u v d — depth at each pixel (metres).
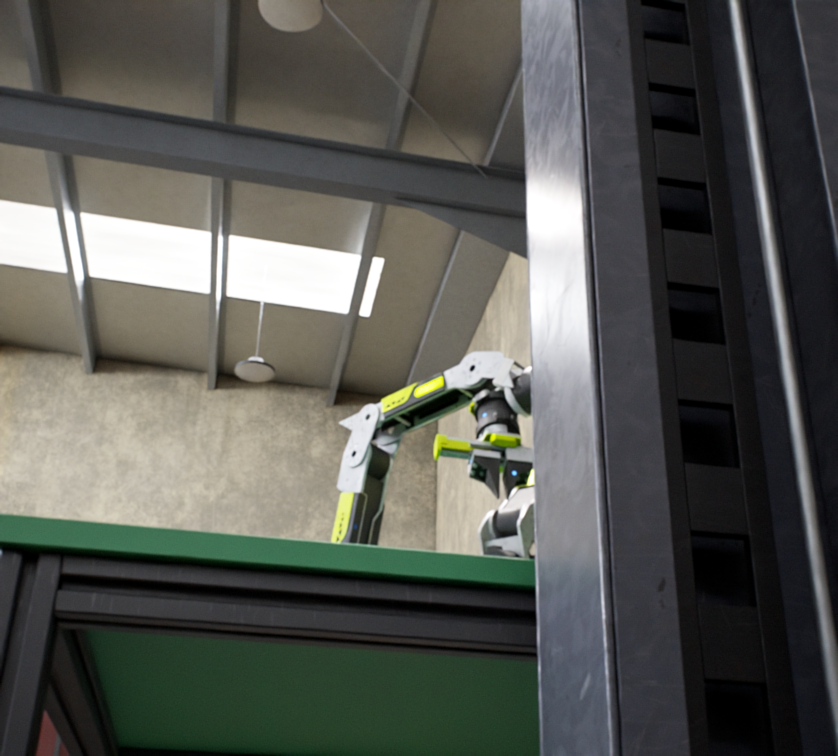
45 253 9.895
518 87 7.476
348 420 1.818
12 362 11.268
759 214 0.800
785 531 0.818
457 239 9.227
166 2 7.204
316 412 11.628
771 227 0.792
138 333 10.991
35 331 11.073
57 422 11.065
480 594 0.911
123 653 1.135
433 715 1.369
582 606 0.660
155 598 0.859
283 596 0.890
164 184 8.878
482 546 1.644
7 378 11.180
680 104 0.996
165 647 1.110
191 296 10.331
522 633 0.902
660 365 0.805
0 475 10.717
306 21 5.815
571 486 0.707
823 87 0.846
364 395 11.821
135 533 0.869
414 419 1.802
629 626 0.620
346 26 7.297
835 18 0.884
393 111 7.982
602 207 0.753
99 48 7.600
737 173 0.971
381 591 0.896
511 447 1.577
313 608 0.890
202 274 10.048
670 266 0.848
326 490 11.253
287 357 11.245
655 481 0.664
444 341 10.476
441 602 0.901
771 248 0.783
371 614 0.886
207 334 10.931
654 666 0.612
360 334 10.762
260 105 8.007
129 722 1.452
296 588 0.884
